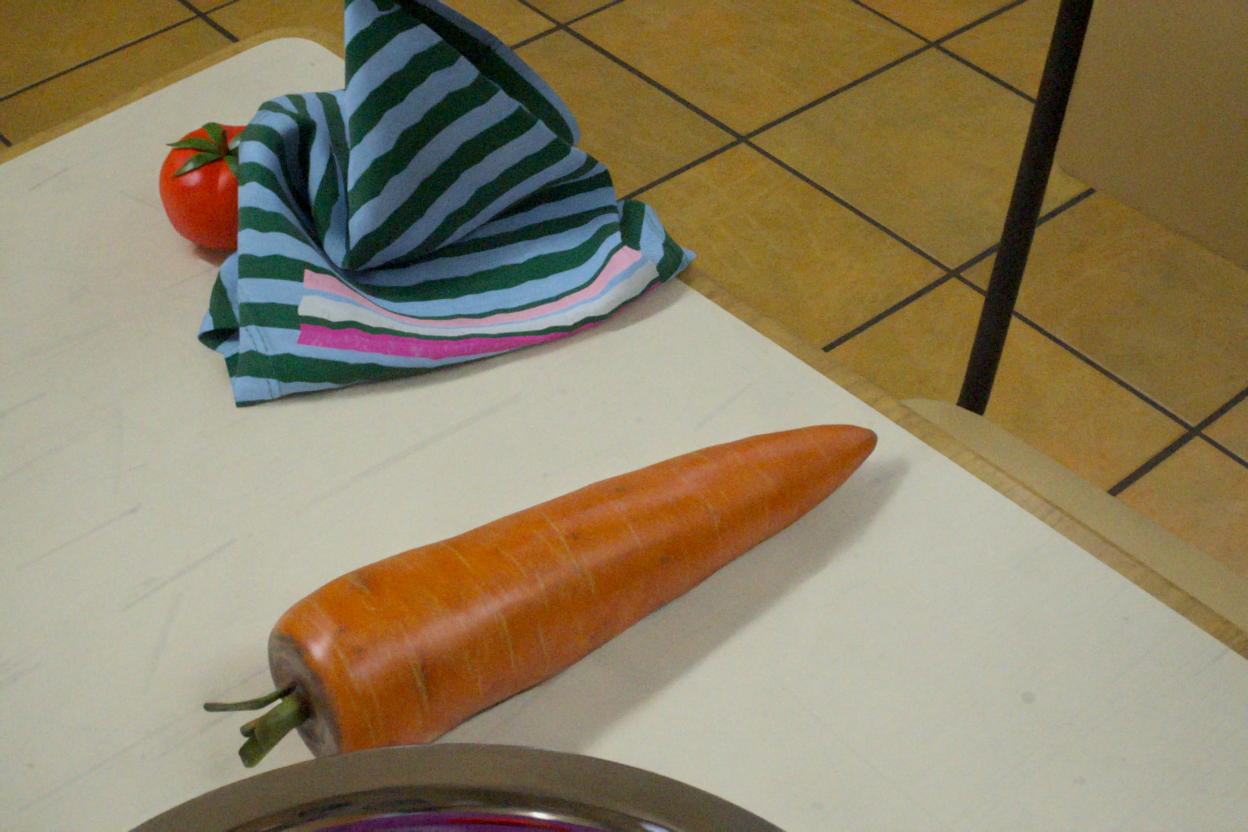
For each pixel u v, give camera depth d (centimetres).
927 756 66.5
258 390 78.4
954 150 223.1
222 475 75.9
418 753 55.4
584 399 79.3
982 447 122.1
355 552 73.1
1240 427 190.2
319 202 83.1
